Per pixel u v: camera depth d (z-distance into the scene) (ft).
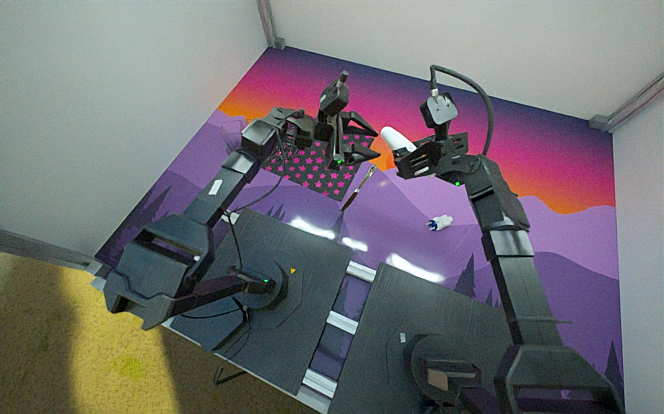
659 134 2.571
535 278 1.011
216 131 3.417
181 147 3.272
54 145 2.103
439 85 3.662
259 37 3.913
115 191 2.689
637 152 2.745
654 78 2.697
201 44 3.037
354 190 2.959
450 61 3.367
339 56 3.954
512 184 2.927
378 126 3.366
